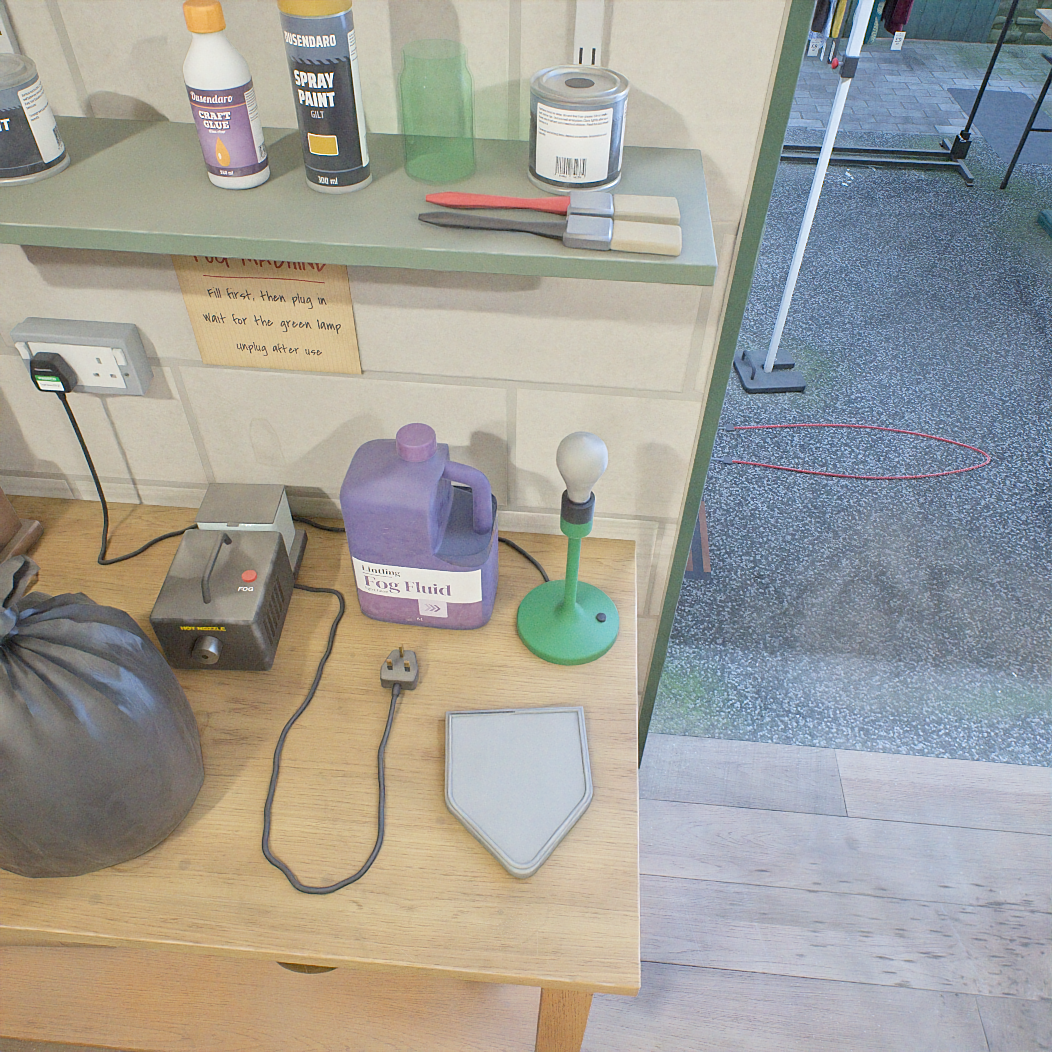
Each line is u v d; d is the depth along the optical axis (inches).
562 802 37.87
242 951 34.11
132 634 34.12
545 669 43.63
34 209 28.93
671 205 29.04
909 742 79.47
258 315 41.35
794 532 98.57
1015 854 72.14
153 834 35.21
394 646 44.49
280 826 37.54
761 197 39.29
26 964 57.51
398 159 32.39
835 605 90.96
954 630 88.87
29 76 28.94
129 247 28.44
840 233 151.21
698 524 99.17
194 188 30.31
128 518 50.76
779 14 30.70
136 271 40.45
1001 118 191.21
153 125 34.27
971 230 152.78
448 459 42.26
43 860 33.86
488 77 33.02
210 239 27.97
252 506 44.82
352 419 45.73
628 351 41.22
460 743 39.85
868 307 133.77
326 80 27.59
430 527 39.76
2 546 47.31
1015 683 84.34
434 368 42.90
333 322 41.26
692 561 95.04
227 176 29.76
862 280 139.67
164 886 35.64
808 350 125.05
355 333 41.60
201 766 37.90
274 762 39.43
